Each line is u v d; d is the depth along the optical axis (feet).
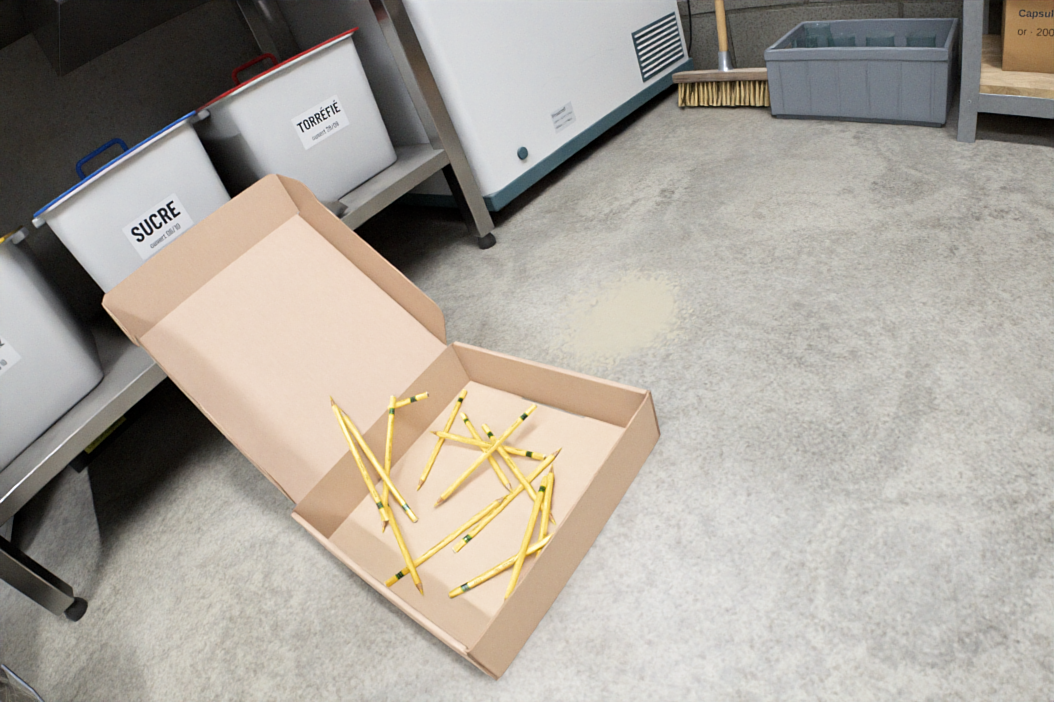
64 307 2.597
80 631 2.154
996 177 2.438
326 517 2.128
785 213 2.837
